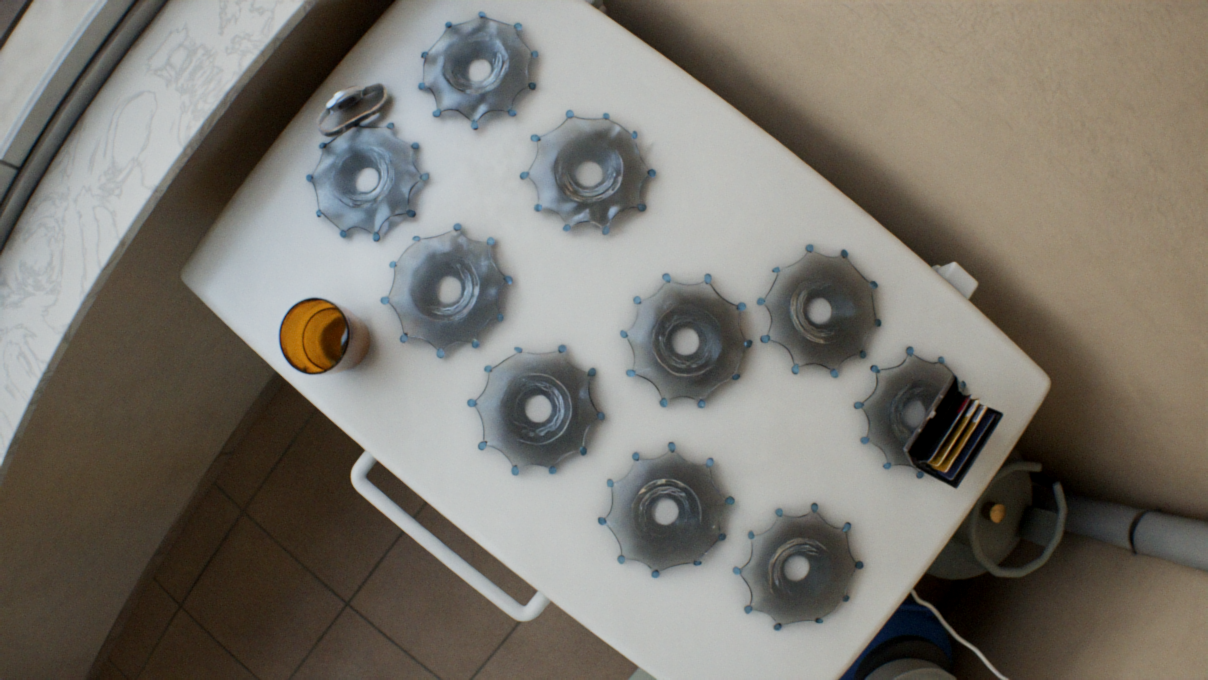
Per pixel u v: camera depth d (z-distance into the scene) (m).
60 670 1.392
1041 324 0.935
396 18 0.859
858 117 0.847
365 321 0.841
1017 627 1.310
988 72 0.601
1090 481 1.269
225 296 0.845
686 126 0.849
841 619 0.821
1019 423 0.829
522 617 0.846
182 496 1.566
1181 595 0.913
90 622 1.445
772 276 0.840
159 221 0.905
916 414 0.831
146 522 1.459
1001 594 1.444
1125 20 0.412
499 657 1.658
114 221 0.727
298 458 1.684
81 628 1.410
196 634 1.665
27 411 0.724
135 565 1.532
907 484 0.827
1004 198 0.758
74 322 0.729
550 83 0.852
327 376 0.839
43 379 0.727
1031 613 1.300
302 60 0.953
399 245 0.845
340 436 1.685
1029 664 1.192
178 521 1.616
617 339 0.838
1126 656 0.954
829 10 0.698
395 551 1.672
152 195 0.730
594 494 0.830
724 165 0.846
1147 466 1.000
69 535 1.151
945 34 0.601
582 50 0.854
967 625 1.480
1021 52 0.543
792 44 0.807
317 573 1.671
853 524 0.826
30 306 0.724
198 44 0.735
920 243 1.019
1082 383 0.975
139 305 0.982
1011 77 0.581
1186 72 0.395
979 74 0.613
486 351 0.839
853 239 0.841
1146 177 0.535
